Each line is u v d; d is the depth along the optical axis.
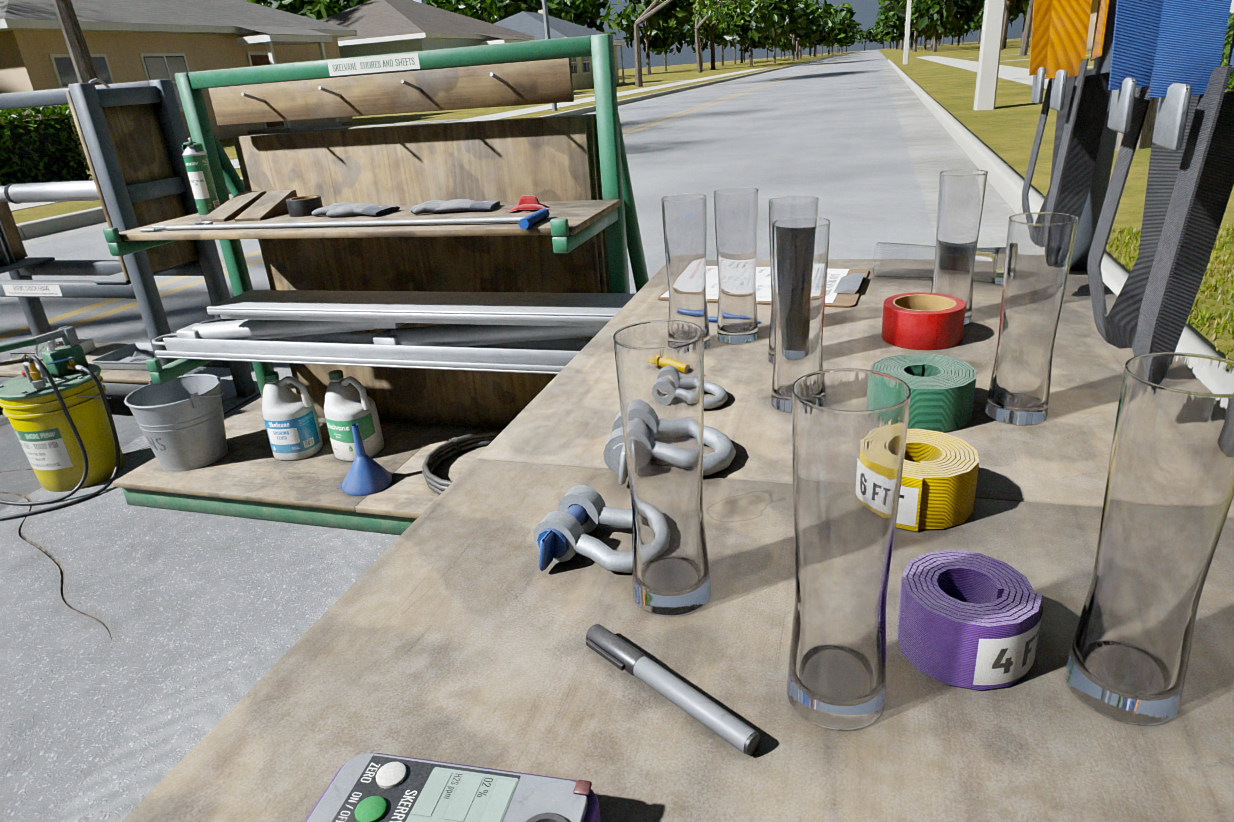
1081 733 0.437
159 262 3.062
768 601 0.563
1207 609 0.522
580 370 1.024
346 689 0.511
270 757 0.463
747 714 0.467
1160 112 0.659
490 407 2.706
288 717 0.492
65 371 2.738
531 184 2.344
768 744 0.446
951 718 0.453
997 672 0.462
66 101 3.119
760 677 0.494
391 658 0.536
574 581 0.601
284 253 2.698
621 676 0.504
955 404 0.775
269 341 2.463
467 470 0.785
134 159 2.935
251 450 2.717
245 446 2.751
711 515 0.674
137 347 3.485
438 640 0.549
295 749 0.467
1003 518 0.638
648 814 0.410
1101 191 1.230
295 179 2.570
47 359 2.716
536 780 0.393
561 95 2.154
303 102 2.385
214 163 2.581
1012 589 0.480
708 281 1.374
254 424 2.930
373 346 2.352
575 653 0.527
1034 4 1.135
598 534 0.660
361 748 0.465
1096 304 0.863
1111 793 0.401
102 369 3.291
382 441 2.637
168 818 0.429
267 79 2.390
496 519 0.694
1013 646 0.456
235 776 0.452
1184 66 0.633
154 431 2.523
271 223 2.172
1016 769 0.419
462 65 2.201
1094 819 0.389
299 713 0.494
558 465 0.785
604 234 2.391
